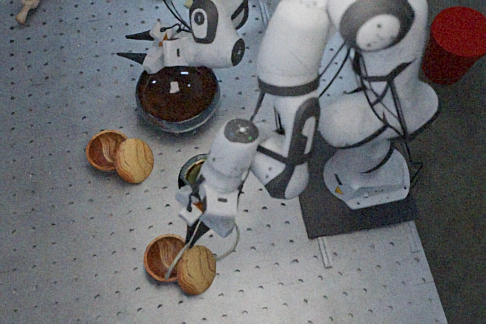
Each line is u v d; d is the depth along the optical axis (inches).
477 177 97.98
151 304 53.83
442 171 98.49
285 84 38.46
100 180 59.33
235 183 44.88
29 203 58.26
